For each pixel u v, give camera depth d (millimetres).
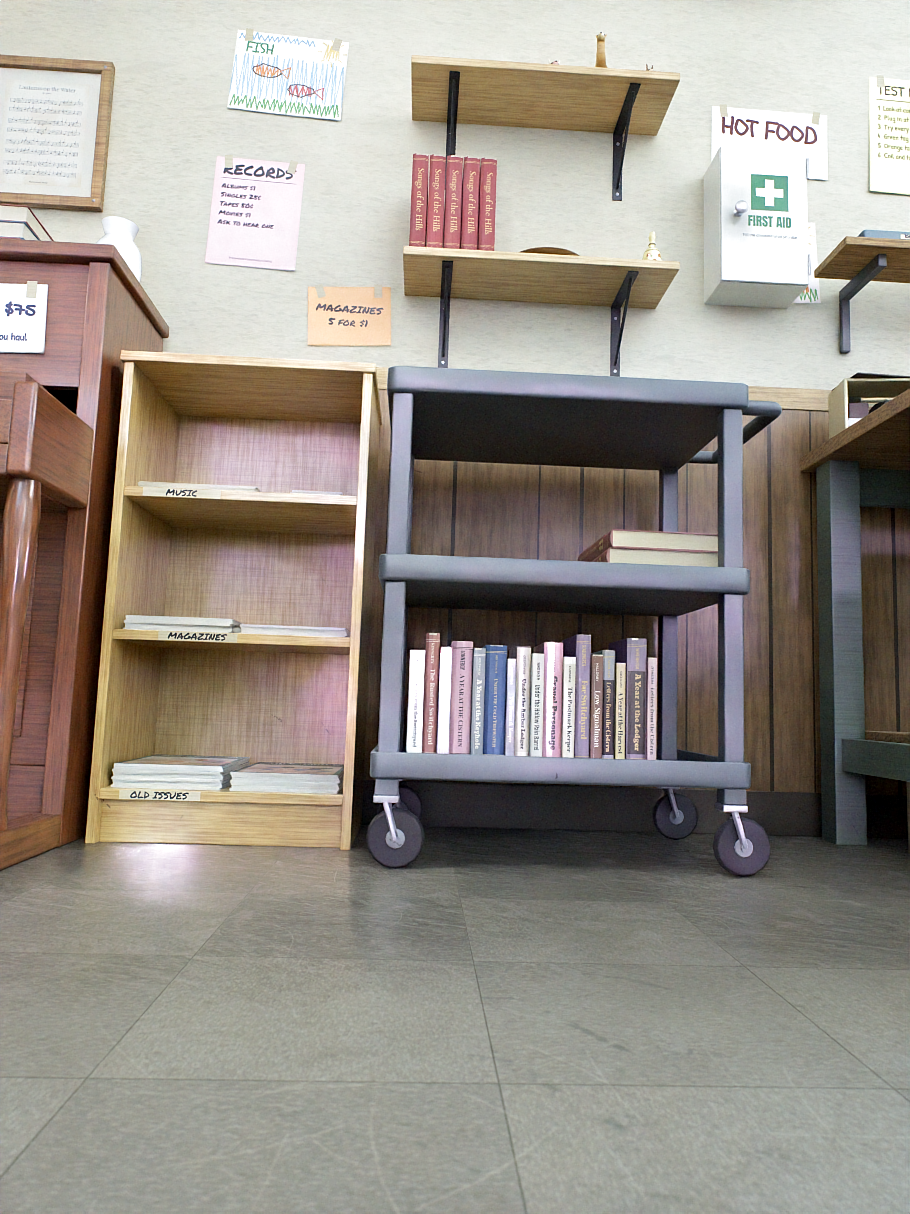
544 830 1947
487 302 2103
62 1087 618
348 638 1664
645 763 1471
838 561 1950
